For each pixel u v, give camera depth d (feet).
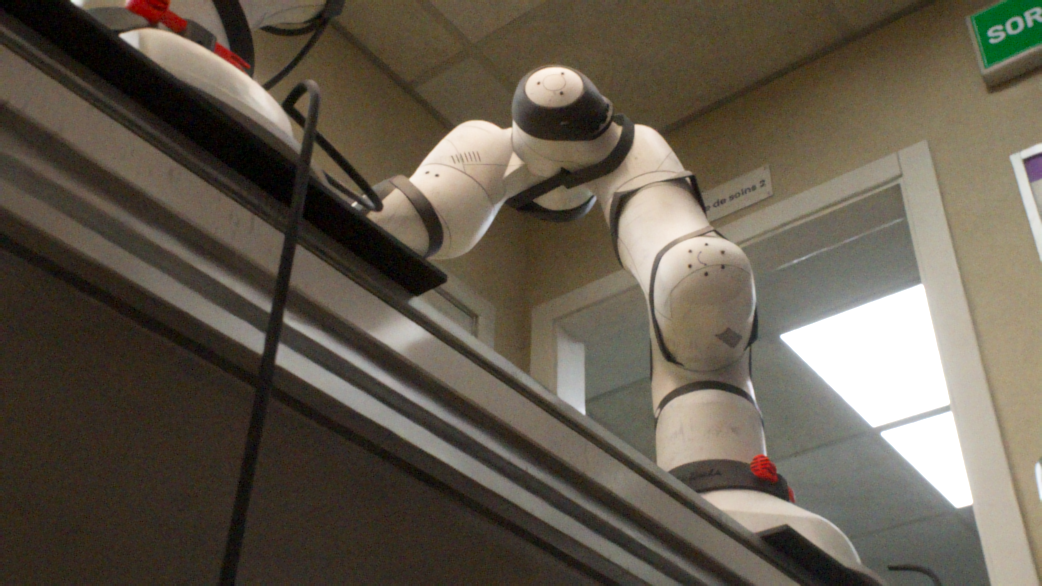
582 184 4.902
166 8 2.360
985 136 7.490
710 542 2.887
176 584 3.050
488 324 8.783
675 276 4.052
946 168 7.548
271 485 2.622
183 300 1.887
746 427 3.963
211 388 2.312
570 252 9.369
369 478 2.588
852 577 3.395
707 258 4.042
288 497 2.665
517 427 2.423
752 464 3.797
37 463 2.561
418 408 2.255
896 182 7.721
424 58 8.830
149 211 1.900
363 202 2.559
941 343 6.892
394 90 8.970
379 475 2.287
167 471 2.580
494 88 9.050
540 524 2.436
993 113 7.542
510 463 2.420
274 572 2.984
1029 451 6.314
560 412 2.656
